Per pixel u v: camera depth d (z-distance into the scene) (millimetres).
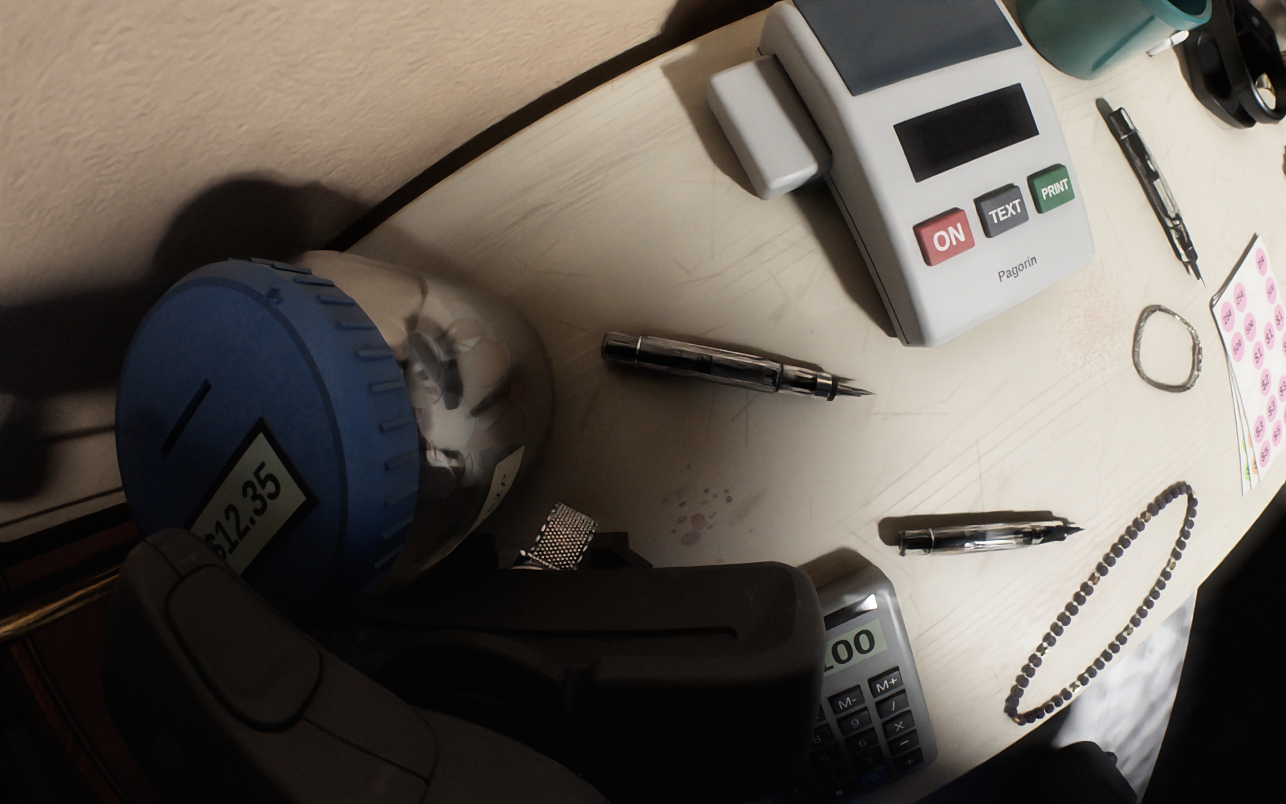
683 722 125
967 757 273
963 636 265
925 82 185
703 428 258
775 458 259
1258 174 229
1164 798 1099
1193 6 142
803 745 135
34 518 247
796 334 253
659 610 167
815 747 254
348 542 101
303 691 74
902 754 259
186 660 62
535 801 81
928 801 430
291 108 161
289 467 99
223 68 120
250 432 99
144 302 192
